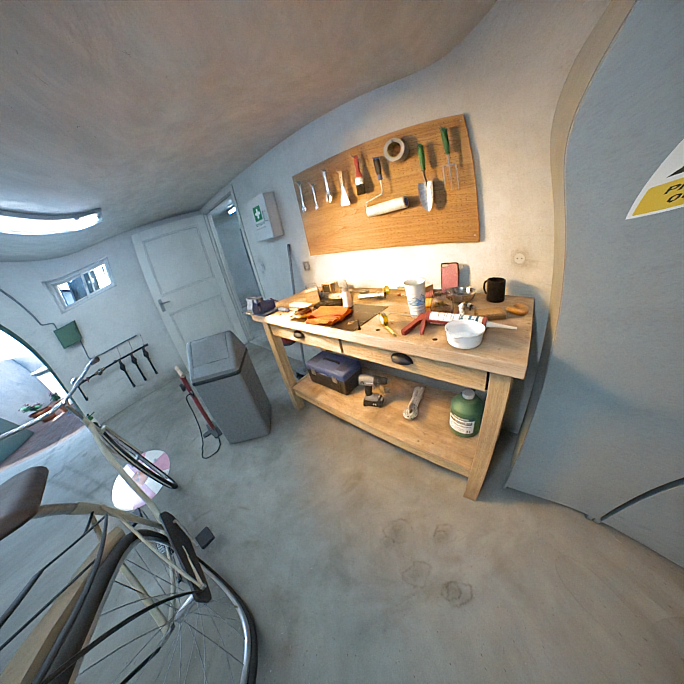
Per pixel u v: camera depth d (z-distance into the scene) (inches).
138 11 16.62
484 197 35.03
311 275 75.12
